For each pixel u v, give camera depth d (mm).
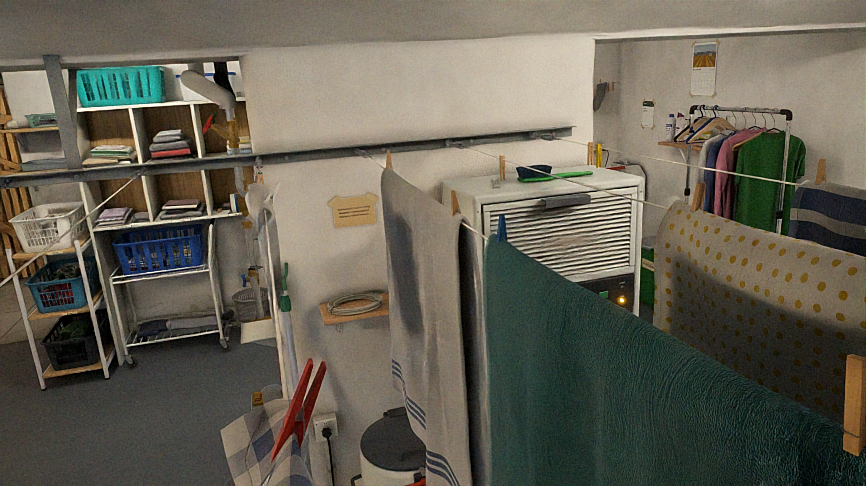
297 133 1987
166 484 2828
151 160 3909
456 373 1154
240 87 4251
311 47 1929
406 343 1509
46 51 1694
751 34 2568
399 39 1983
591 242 1995
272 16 1695
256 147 1974
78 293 3764
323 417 2231
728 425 436
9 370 4114
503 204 1867
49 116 3958
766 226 3437
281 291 1419
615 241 2034
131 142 4124
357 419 2307
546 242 1956
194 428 3280
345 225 2103
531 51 2151
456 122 2136
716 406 449
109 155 3815
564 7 1933
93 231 3836
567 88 2233
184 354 4203
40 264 6171
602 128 5175
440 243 1120
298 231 2065
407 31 1929
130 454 3079
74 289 3742
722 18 2260
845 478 355
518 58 2145
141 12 1563
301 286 2117
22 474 2967
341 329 2193
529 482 788
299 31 1818
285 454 361
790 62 3506
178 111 4163
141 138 3912
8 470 3006
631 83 4992
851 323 673
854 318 668
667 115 4609
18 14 1481
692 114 3895
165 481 2850
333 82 1983
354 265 2155
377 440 2017
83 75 3887
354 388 2270
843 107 3229
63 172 1773
